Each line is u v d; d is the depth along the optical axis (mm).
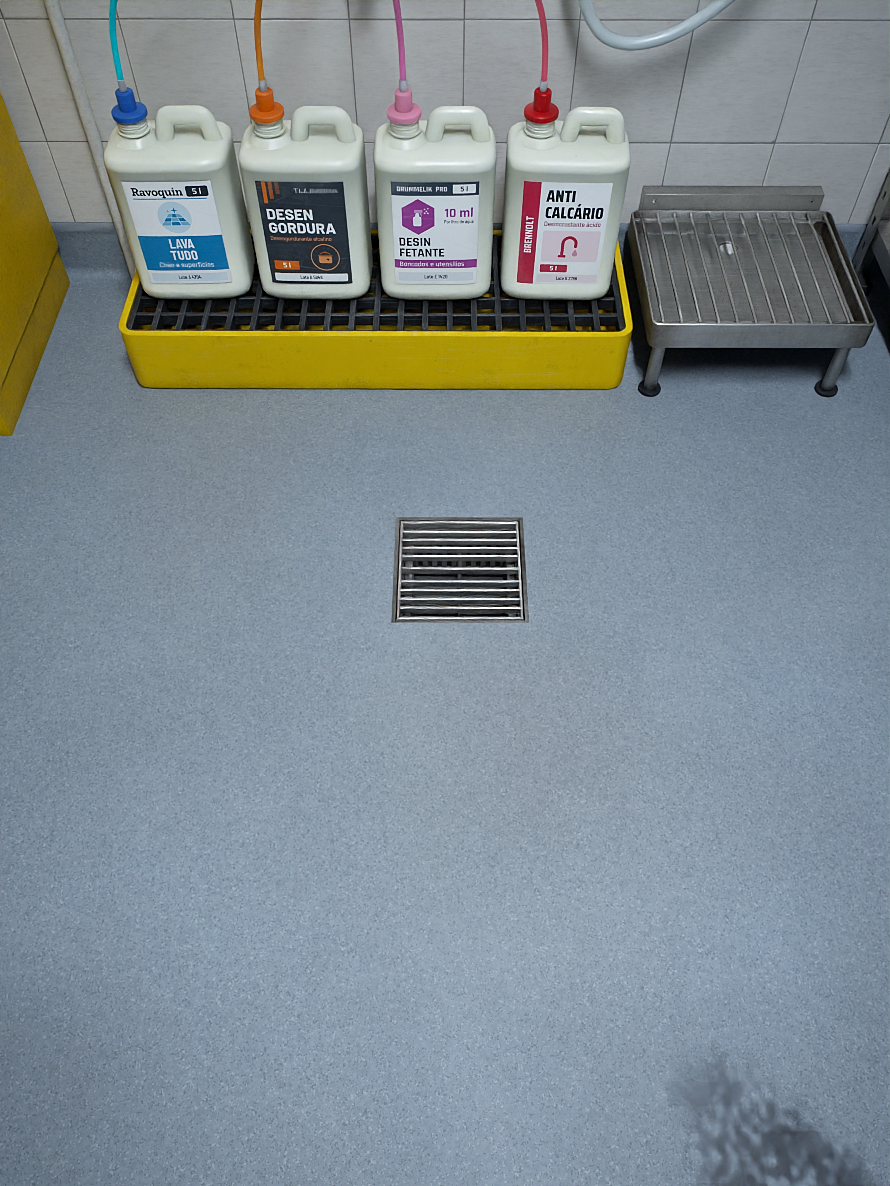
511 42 1487
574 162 1397
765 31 1472
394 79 1534
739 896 1128
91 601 1381
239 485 1515
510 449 1562
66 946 1094
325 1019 1048
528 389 1644
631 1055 1027
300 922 1110
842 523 1468
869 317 1522
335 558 1428
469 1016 1050
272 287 1580
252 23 1466
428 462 1545
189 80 1537
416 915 1115
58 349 1709
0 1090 1007
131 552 1435
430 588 1522
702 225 1709
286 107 1572
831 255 1674
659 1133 983
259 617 1365
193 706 1279
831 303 1606
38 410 1616
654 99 1559
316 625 1357
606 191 1430
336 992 1065
